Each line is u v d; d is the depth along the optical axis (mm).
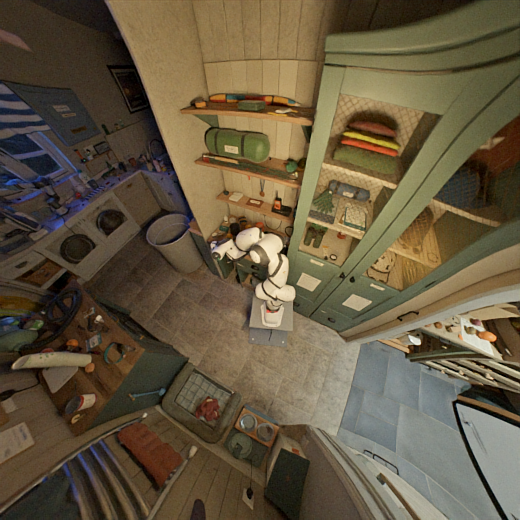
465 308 704
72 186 1998
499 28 251
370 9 454
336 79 371
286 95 747
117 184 2123
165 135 804
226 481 898
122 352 922
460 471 1123
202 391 1466
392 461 1136
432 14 428
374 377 1555
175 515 638
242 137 900
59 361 715
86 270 2136
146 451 710
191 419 1263
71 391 786
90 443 616
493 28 251
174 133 845
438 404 1343
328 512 660
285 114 628
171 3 560
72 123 1662
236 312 2007
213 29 639
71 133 1688
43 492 482
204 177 1218
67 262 1860
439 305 749
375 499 583
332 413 1391
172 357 1359
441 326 991
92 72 1718
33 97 1418
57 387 782
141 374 1030
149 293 2137
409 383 1481
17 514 452
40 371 839
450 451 1171
